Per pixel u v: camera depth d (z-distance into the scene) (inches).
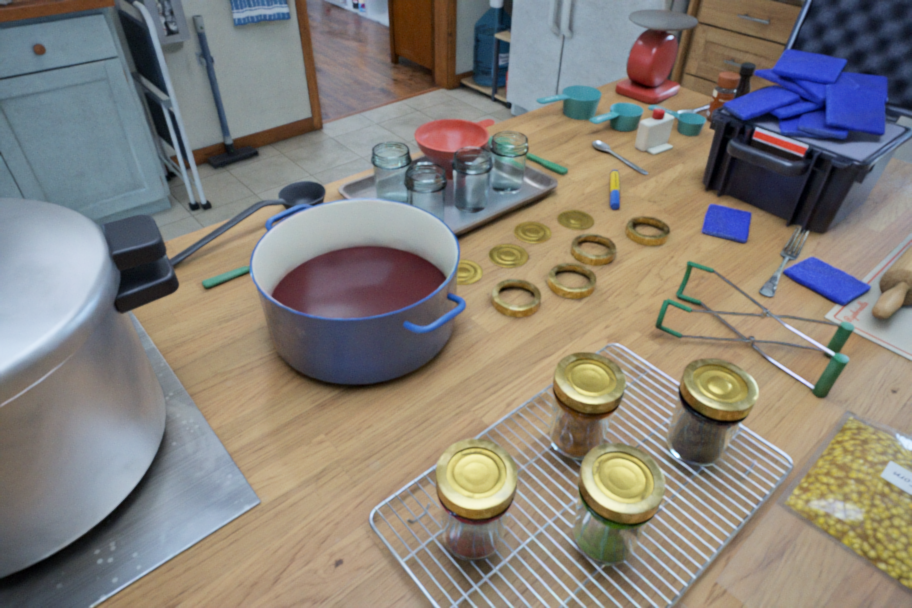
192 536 23.76
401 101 149.38
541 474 26.33
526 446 27.44
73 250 21.70
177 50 109.63
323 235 34.70
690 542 24.07
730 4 102.00
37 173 90.49
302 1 119.28
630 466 21.25
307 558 23.31
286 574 22.83
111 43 88.07
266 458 26.73
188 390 29.67
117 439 22.94
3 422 18.67
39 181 91.21
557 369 24.57
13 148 86.76
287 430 27.91
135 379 23.92
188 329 32.99
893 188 46.10
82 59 86.76
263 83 123.05
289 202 42.06
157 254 22.98
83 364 20.68
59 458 20.75
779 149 40.62
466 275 36.99
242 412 28.68
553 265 38.00
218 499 25.00
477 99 151.13
